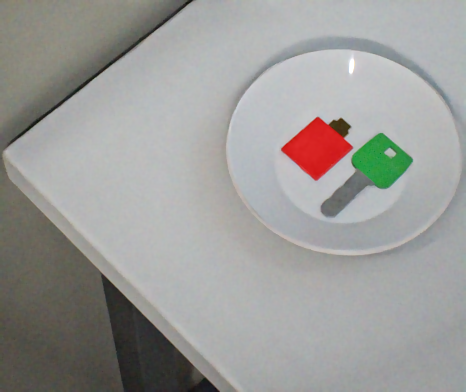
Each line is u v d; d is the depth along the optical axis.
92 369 0.976
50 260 0.799
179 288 0.613
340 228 0.617
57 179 0.643
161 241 0.625
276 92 0.648
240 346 0.598
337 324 0.604
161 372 0.883
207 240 0.626
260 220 0.605
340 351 0.597
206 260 0.620
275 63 0.679
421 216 0.609
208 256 0.621
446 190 0.614
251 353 0.596
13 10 0.598
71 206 0.635
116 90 0.670
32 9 0.609
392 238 0.602
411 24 0.692
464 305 0.609
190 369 1.162
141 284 0.614
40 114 0.677
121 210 0.634
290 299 0.610
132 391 0.916
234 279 0.615
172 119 0.661
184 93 0.669
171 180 0.643
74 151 0.651
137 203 0.636
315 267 0.619
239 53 0.682
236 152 0.626
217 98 0.668
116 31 0.680
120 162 0.648
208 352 0.596
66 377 0.946
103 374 1.001
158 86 0.671
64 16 0.633
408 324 0.604
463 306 0.608
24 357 0.865
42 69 0.650
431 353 0.596
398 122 0.648
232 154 0.623
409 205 0.620
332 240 0.605
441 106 0.638
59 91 0.676
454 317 0.605
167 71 0.676
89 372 0.975
